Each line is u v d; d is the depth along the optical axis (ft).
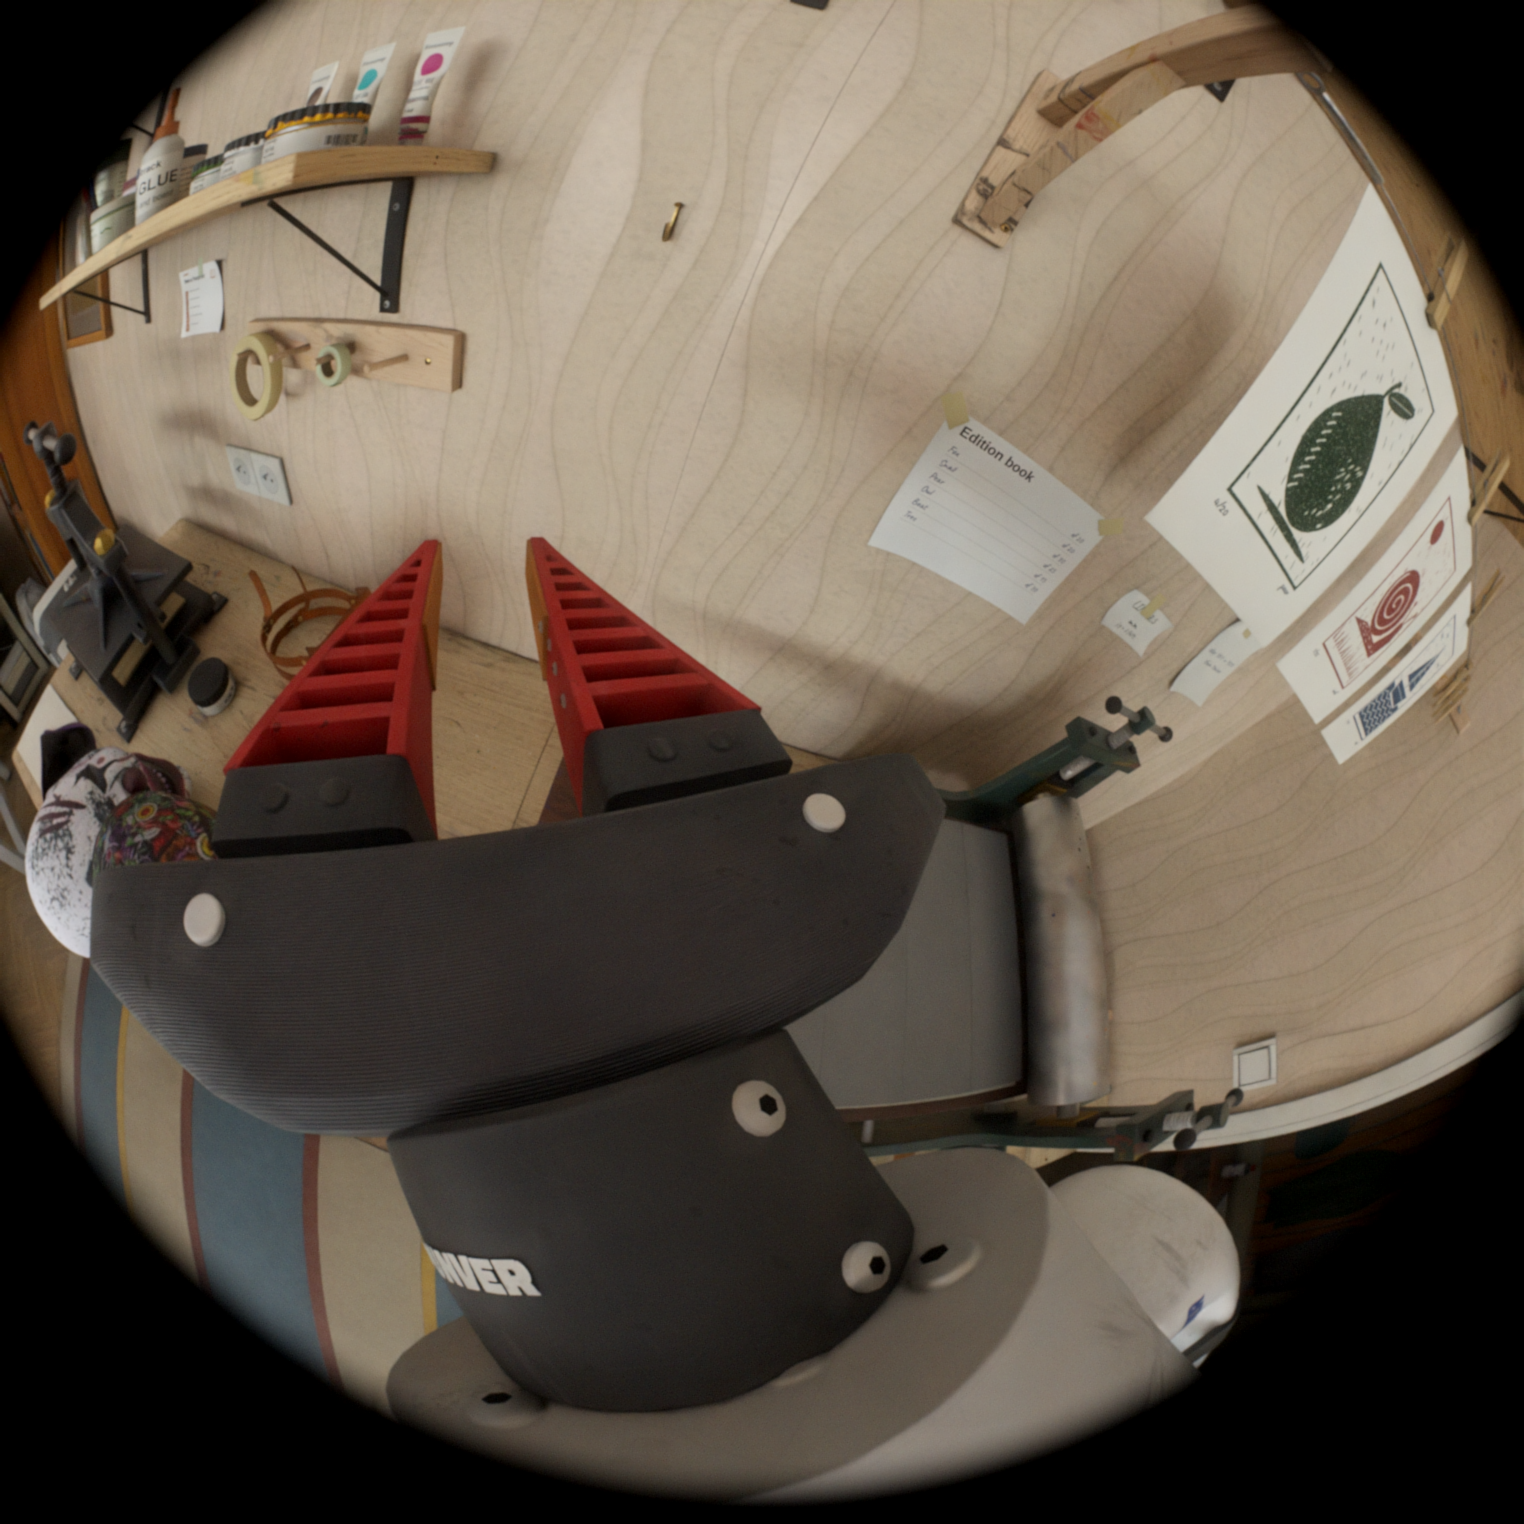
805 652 1.867
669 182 0.712
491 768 1.735
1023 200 0.542
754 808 0.188
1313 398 0.252
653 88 0.502
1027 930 1.236
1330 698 0.602
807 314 0.960
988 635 1.671
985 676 1.837
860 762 0.231
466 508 1.495
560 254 0.849
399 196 0.609
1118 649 1.609
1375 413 0.198
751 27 0.362
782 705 2.141
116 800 0.484
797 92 0.510
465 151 0.503
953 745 2.226
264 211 0.444
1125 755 1.301
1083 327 0.826
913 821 0.210
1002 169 0.550
